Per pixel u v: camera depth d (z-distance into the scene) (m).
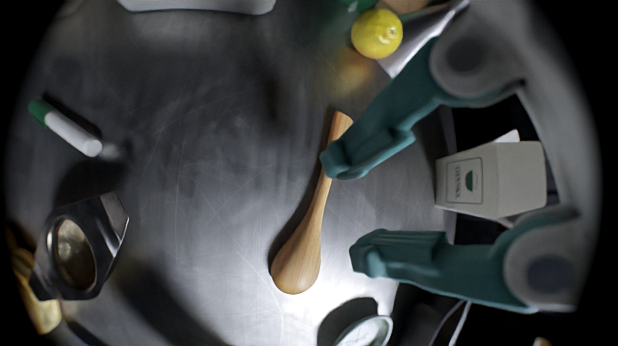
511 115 0.776
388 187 0.166
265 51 0.126
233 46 0.116
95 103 0.073
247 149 0.121
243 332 0.114
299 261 0.113
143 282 0.088
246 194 0.121
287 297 0.128
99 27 0.059
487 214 0.119
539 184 0.059
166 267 0.097
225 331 0.108
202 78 0.108
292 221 0.132
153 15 0.084
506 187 0.097
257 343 0.117
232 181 0.118
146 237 0.093
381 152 0.052
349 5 0.160
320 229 0.128
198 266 0.106
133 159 0.091
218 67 0.113
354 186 0.151
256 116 0.124
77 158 0.068
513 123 0.770
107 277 0.061
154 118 0.096
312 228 0.122
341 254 0.146
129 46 0.080
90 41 0.058
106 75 0.074
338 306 0.145
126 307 0.079
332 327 0.143
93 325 0.059
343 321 0.147
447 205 0.179
